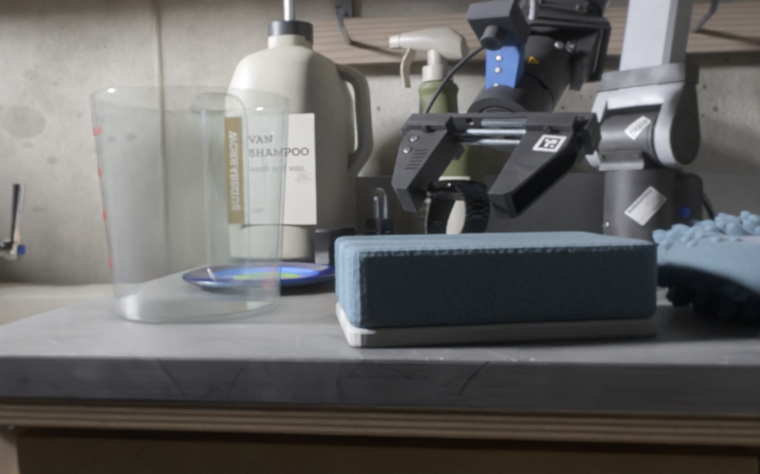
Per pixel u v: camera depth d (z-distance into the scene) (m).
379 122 0.896
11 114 0.950
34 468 0.354
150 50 0.921
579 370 0.311
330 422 0.326
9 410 0.344
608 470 0.322
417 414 0.322
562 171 0.492
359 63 0.873
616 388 0.310
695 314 0.418
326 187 0.733
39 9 0.934
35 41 0.938
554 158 0.505
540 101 0.532
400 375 0.320
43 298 0.772
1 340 0.369
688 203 0.686
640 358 0.313
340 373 0.323
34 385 0.340
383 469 0.334
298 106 0.716
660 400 0.308
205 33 0.912
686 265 0.387
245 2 0.903
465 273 0.342
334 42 0.873
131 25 0.922
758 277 0.351
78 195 0.948
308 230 0.727
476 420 0.319
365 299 0.337
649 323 0.357
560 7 0.587
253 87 0.724
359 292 0.337
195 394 0.332
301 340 0.360
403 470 0.333
